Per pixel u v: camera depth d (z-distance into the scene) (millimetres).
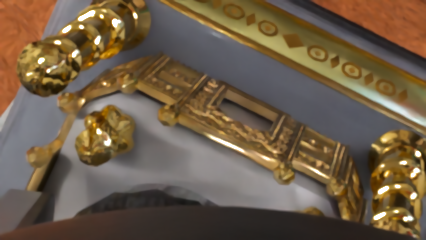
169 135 197
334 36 224
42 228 64
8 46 485
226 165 196
